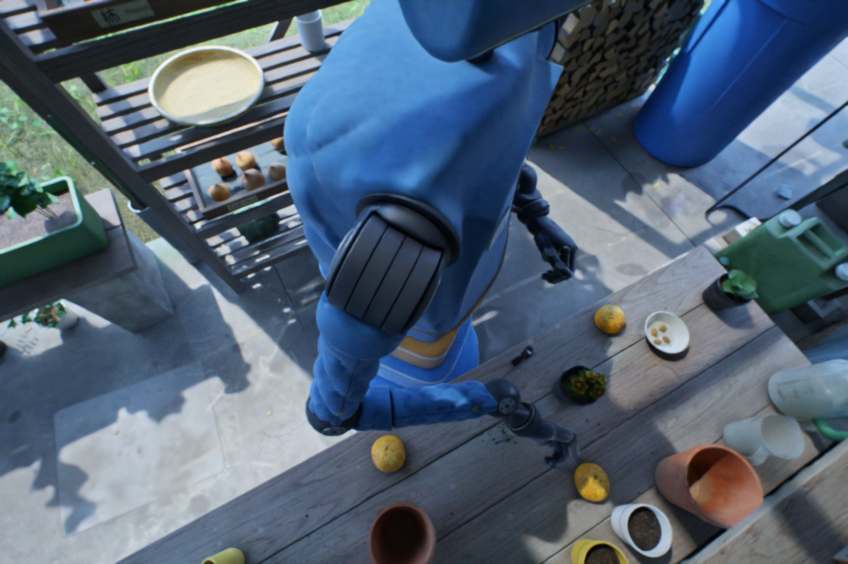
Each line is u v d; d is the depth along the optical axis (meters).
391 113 0.376
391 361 1.258
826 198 2.106
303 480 0.808
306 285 1.841
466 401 0.657
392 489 0.809
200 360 1.685
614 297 1.000
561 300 1.871
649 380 0.921
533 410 0.699
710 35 1.724
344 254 0.347
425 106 0.377
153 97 1.102
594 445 0.860
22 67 0.756
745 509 0.725
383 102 0.379
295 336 1.745
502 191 0.439
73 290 1.336
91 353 1.676
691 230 2.060
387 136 0.371
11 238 1.237
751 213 2.120
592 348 0.945
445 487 0.815
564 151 2.228
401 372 1.258
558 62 1.740
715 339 0.969
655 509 0.749
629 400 0.901
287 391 1.652
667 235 2.041
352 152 0.379
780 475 0.854
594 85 2.051
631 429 0.876
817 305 1.817
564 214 2.062
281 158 1.496
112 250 1.392
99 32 0.795
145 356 1.682
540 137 2.261
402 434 0.851
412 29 0.318
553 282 0.748
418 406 0.641
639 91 2.314
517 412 0.670
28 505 1.453
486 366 0.916
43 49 0.792
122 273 1.379
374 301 0.354
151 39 0.819
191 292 1.802
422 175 0.357
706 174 2.211
